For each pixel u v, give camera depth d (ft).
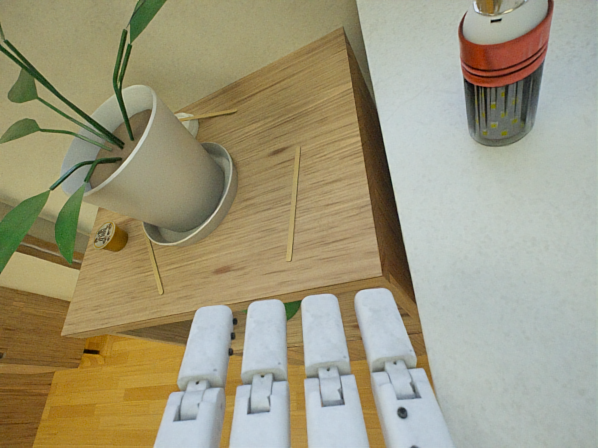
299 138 1.292
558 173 0.514
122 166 0.977
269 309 0.393
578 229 0.473
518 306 0.469
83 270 1.623
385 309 0.375
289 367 3.699
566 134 0.532
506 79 0.445
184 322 2.066
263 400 0.311
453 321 0.499
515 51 0.409
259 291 1.087
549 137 0.542
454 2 0.757
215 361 0.347
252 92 1.568
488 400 0.443
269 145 1.358
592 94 0.539
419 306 0.530
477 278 0.507
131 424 4.399
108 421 4.602
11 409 4.977
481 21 0.407
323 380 0.321
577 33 0.592
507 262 0.497
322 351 0.340
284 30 1.463
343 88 1.290
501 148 0.571
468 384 0.459
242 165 1.387
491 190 0.550
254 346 0.354
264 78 1.569
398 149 0.667
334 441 0.268
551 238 0.484
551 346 0.435
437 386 0.475
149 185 1.067
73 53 1.532
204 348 0.359
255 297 1.085
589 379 0.407
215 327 0.381
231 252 1.216
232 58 1.572
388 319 0.364
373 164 1.266
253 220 1.229
